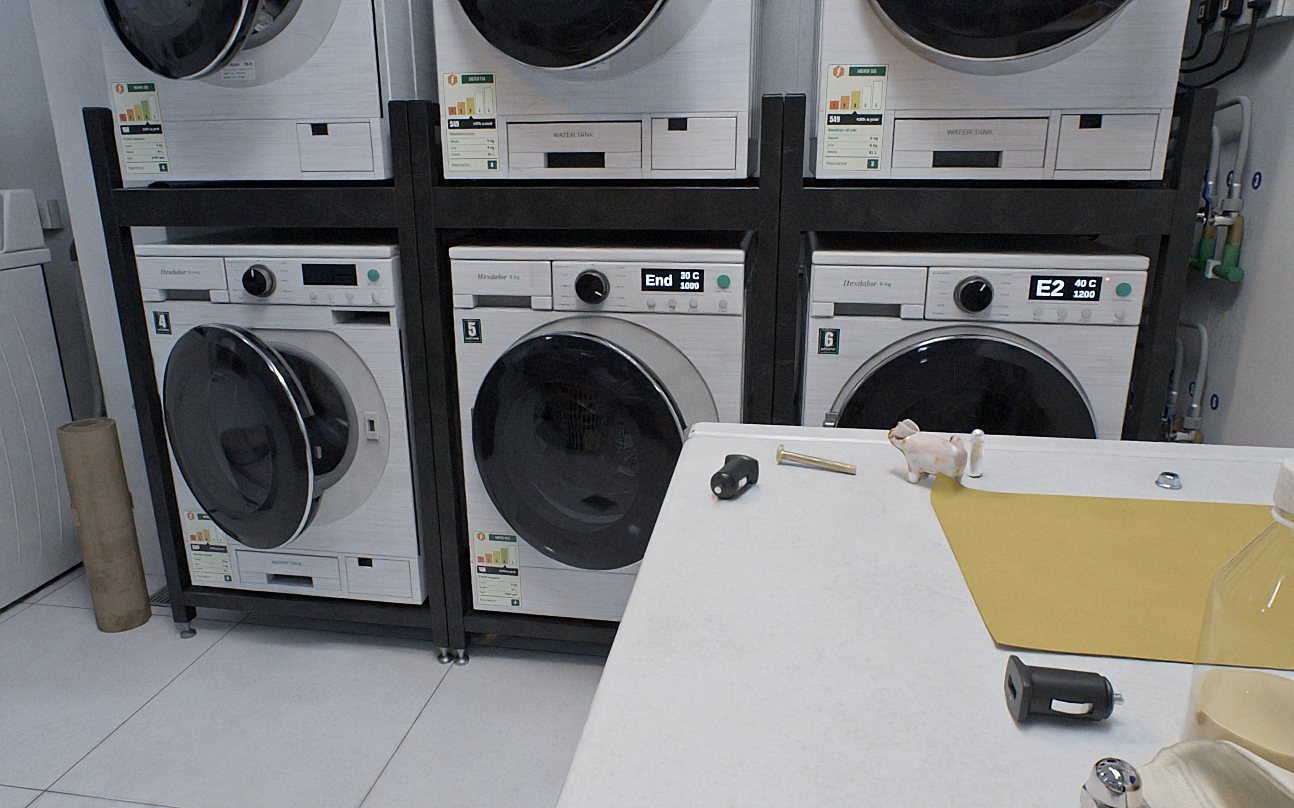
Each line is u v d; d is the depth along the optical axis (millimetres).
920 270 1599
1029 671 375
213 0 1478
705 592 490
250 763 1697
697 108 1588
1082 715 368
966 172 1543
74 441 2016
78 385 2815
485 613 1990
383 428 1892
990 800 331
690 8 1548
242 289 1840
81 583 2413
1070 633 442
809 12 2136
